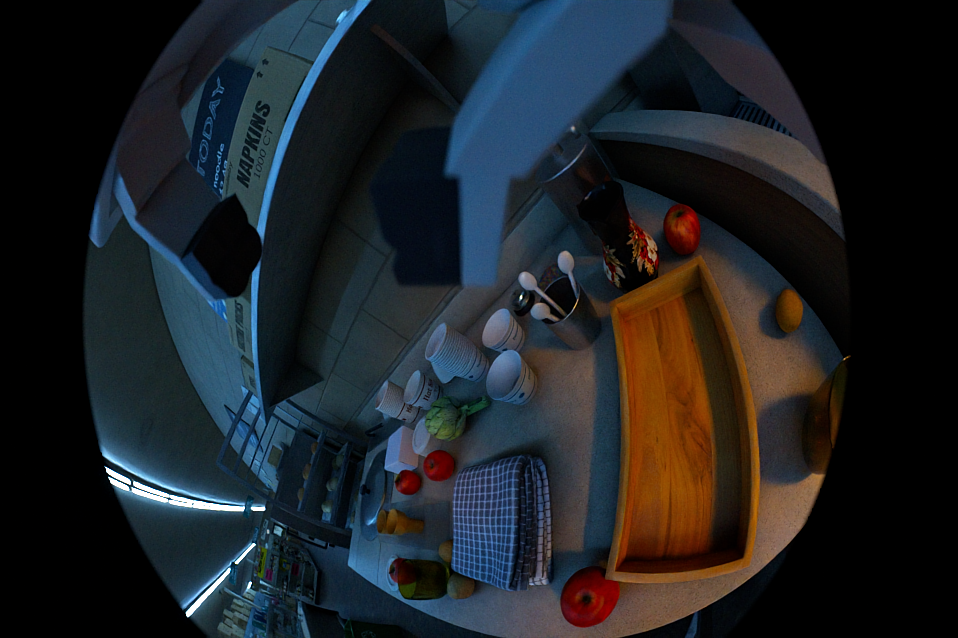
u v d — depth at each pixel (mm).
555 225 526
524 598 162
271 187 202
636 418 200
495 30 269
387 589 326
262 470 3461
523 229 534
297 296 545
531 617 133
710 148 113
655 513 121
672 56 110
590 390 286
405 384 868
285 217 277
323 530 895
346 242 557
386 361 821
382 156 440
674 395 170
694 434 129
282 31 157
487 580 175
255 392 603
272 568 1859
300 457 1107
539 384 375
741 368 88
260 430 1505
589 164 273
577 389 306
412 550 368
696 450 119
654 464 153
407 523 367
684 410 151
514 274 606
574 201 319
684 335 185
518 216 535
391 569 298
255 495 5689
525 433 343
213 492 1706
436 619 797
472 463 401
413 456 560
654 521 117
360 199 495
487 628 149
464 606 200
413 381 672
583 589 100
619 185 209
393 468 556
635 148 296
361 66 185
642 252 230
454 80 348
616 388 252
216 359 893
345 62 153
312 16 165
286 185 229
